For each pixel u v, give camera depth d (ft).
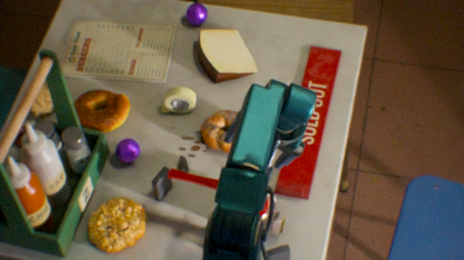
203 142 5.312
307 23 5.840
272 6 7.255
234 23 5.864
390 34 8.999
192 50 5.742
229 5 7.280
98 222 4.942
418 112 8.417
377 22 9.100
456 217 6.050
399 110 8.440
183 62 5.686
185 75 5.623
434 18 9.104
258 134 3.728
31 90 4.529
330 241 7.655
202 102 5.492
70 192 5.116
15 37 9.176
